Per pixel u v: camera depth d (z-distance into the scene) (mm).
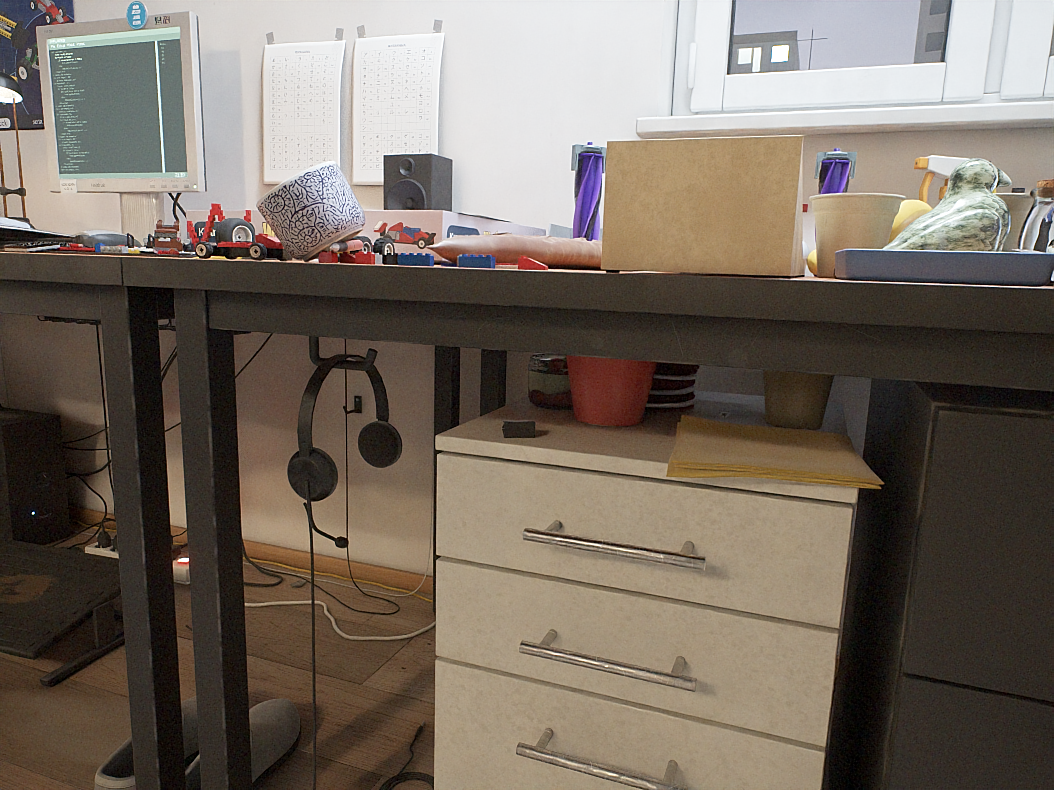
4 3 1881
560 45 1405
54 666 1352
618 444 745
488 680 786
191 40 1465
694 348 571
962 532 528
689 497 677
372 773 1097
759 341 553
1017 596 522
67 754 1117
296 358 1737
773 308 514
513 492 740
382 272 619
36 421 1848
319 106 1590
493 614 771
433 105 1495
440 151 1526
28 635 1315
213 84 1698
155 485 822
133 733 869
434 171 1412
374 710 1250
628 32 1357
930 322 481
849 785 829
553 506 727
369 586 1725
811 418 832
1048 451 502
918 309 482
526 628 759
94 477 2043
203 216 1153
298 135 1622
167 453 1931
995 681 536
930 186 1226
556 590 740
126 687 1294
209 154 1733
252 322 717
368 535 1744
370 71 1541
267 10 1617
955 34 1266
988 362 502
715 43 1403
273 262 657
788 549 653
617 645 726
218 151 1723
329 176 666
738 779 703
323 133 1596
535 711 771
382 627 1533
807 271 1314
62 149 1624
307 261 705
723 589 679
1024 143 1171
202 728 826
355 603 1638
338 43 1568
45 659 1374
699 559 640
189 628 1502
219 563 783
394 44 1518
